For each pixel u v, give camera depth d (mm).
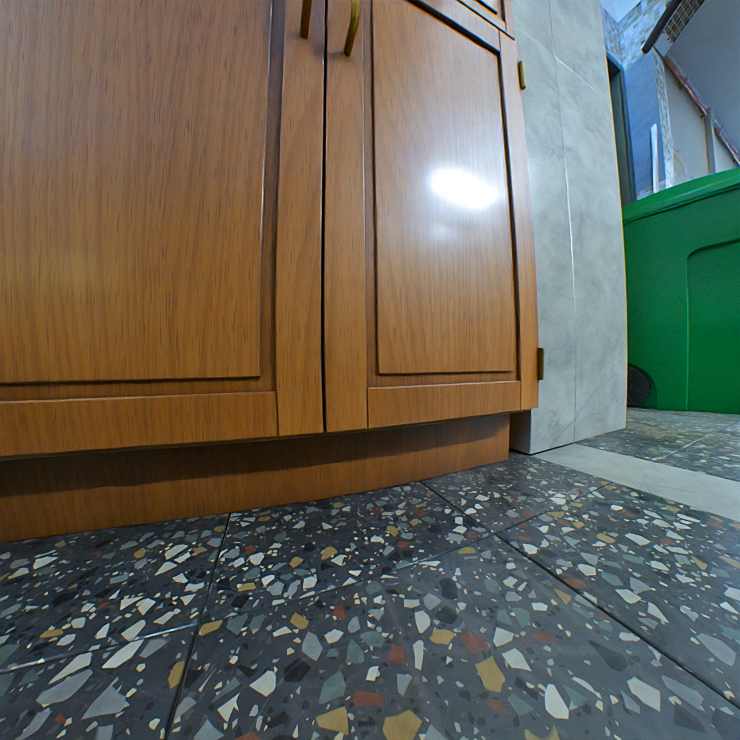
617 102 1352
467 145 329
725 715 89
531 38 449
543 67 462
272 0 231
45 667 110
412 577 185
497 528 242
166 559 196
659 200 800
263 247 241
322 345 272
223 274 225
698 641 119
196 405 218
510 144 359
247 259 233
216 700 104
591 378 525
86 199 182
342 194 263
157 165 200
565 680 109
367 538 237
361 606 160
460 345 327
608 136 560
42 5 162
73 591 156
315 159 251
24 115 163
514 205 361
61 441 179
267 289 244
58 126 172
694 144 1855
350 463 326
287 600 165
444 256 316
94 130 181
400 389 294
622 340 579
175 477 252
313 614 153
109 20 179
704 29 1436
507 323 359
